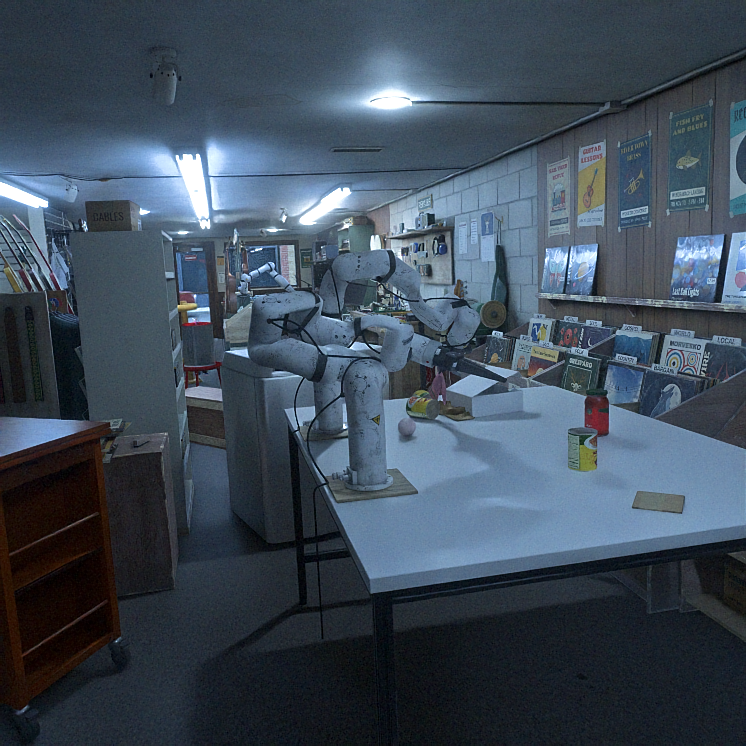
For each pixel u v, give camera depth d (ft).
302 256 49.441
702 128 10.098
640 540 4.446
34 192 19.813
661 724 6.748
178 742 6.799
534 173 15.452
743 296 9.365
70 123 11.369
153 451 9.839
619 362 10.418
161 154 14.626
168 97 8.057
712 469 5.818
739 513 4.816
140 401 11.734
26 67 8.309
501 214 17.390
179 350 14.242
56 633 7.325
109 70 8.576
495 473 5.974
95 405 11.581
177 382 13.391
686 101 10.394
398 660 8.044
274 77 9.210
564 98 11.158
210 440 18.378
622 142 12.073
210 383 29.142
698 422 8.604
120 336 11.518
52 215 24.038
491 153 16.471
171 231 39.837
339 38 7.767
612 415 7.961
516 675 7.651
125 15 6.806
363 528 4.848
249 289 28.317
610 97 11.231
